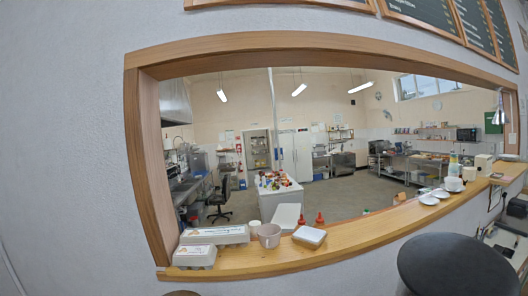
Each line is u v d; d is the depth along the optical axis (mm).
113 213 519
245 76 6169
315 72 6325
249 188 6258
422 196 811
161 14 490
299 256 577
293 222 2026
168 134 4030
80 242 507
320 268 605
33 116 447
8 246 440
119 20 472
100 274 523
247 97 6268
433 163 3150
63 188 488
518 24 760
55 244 490
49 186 478
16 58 399
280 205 2606
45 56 433
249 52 530
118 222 523
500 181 602
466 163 2221
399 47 560
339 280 620
